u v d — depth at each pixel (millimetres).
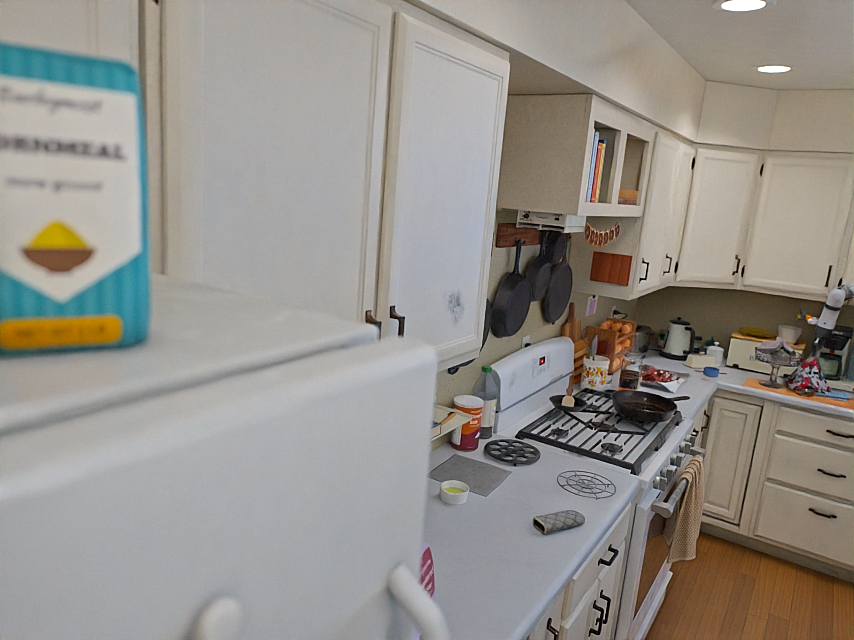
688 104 2959
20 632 272
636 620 2296
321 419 417
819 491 3141
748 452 3321
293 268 1010
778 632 2768
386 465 493
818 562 3262
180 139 794
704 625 2774
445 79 1271
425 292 1353
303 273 1031
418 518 553
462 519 1729
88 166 398
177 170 800
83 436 301
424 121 1237
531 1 1491
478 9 1306
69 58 402
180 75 778
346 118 1050
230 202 884
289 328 535
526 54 1520
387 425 484
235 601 369
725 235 3411
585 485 1967
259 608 399
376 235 1163
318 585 447
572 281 2894
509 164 2183
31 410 328
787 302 3655
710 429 3406
